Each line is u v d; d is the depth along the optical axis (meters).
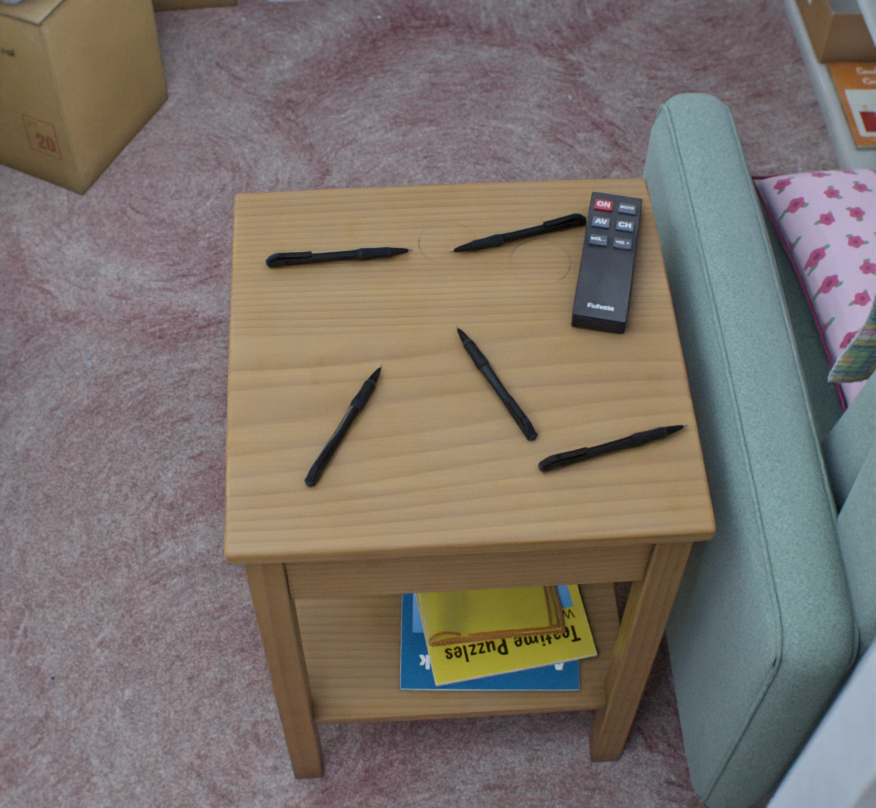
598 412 1.317
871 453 1.182
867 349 1.292
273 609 1.347
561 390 1.330
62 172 2.274
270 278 1.404
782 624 1.231
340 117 2.407
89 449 2.023
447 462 1.285
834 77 2.371
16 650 1.841
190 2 2.557
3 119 2.231
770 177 1.690
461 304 1.387
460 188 1.474
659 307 1.387
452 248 1.427
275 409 1.315
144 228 2.262
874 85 2.363
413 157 2.353
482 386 1.332
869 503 1.190
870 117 2.317
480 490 1.268
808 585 1.238
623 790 1.743
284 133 2.384
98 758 1.758
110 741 1.772
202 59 2.493
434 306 1.385
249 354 1.351
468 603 1.674
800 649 1.221
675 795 1.739
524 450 1.292
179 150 2.362
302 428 1.304
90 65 2.160
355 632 1.669
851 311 1.526
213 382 2.091
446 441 1.297
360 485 1.270
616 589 1.905
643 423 1.310
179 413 2.060
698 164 1.530
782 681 1.255
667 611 1.406
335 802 1.732
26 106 2.172
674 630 1.617
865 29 2.338
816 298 1.577
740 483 1.326
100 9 2.120
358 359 1.348
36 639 1.851
